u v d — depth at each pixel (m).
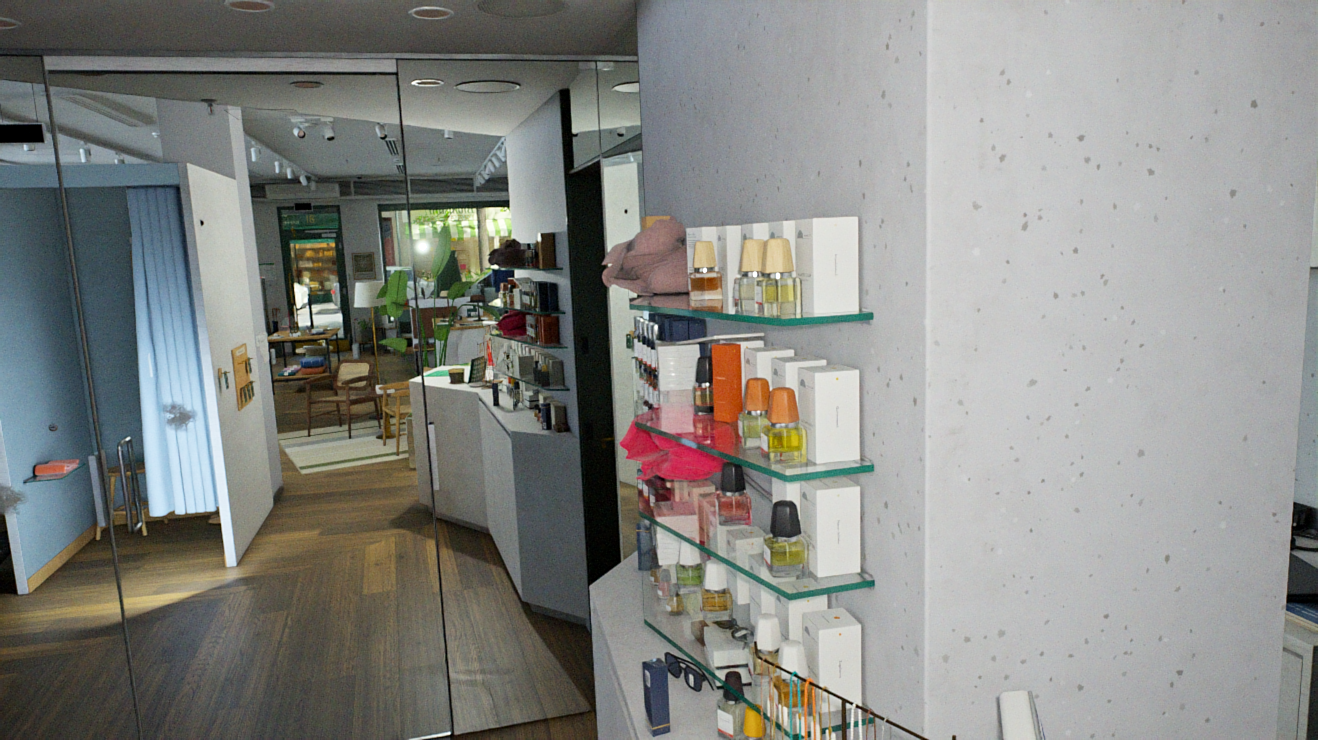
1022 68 0.995
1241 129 1.085
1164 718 1.185
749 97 1.559
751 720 1.429
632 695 1.727
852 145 1.165
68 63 2.719
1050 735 1.138
